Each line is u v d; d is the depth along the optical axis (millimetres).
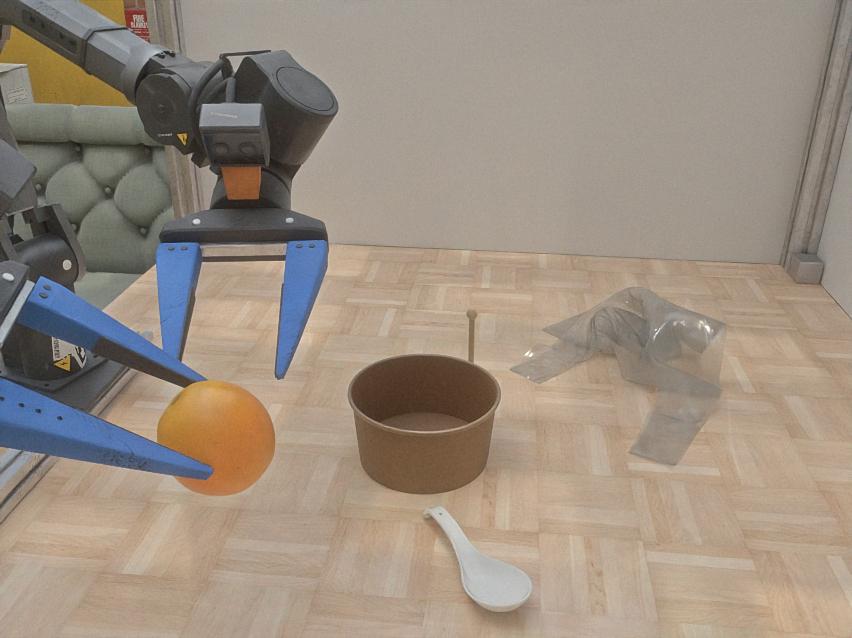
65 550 662
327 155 1282
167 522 696
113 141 2425
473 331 859
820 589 630
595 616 602
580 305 1126
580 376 939
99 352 451
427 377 834
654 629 591
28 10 649
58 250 812
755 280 1217
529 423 846
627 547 672
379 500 726
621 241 1291
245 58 577
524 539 680
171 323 511
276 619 597
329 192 1309
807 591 628
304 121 579
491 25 1169
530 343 1016
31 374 837
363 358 975
